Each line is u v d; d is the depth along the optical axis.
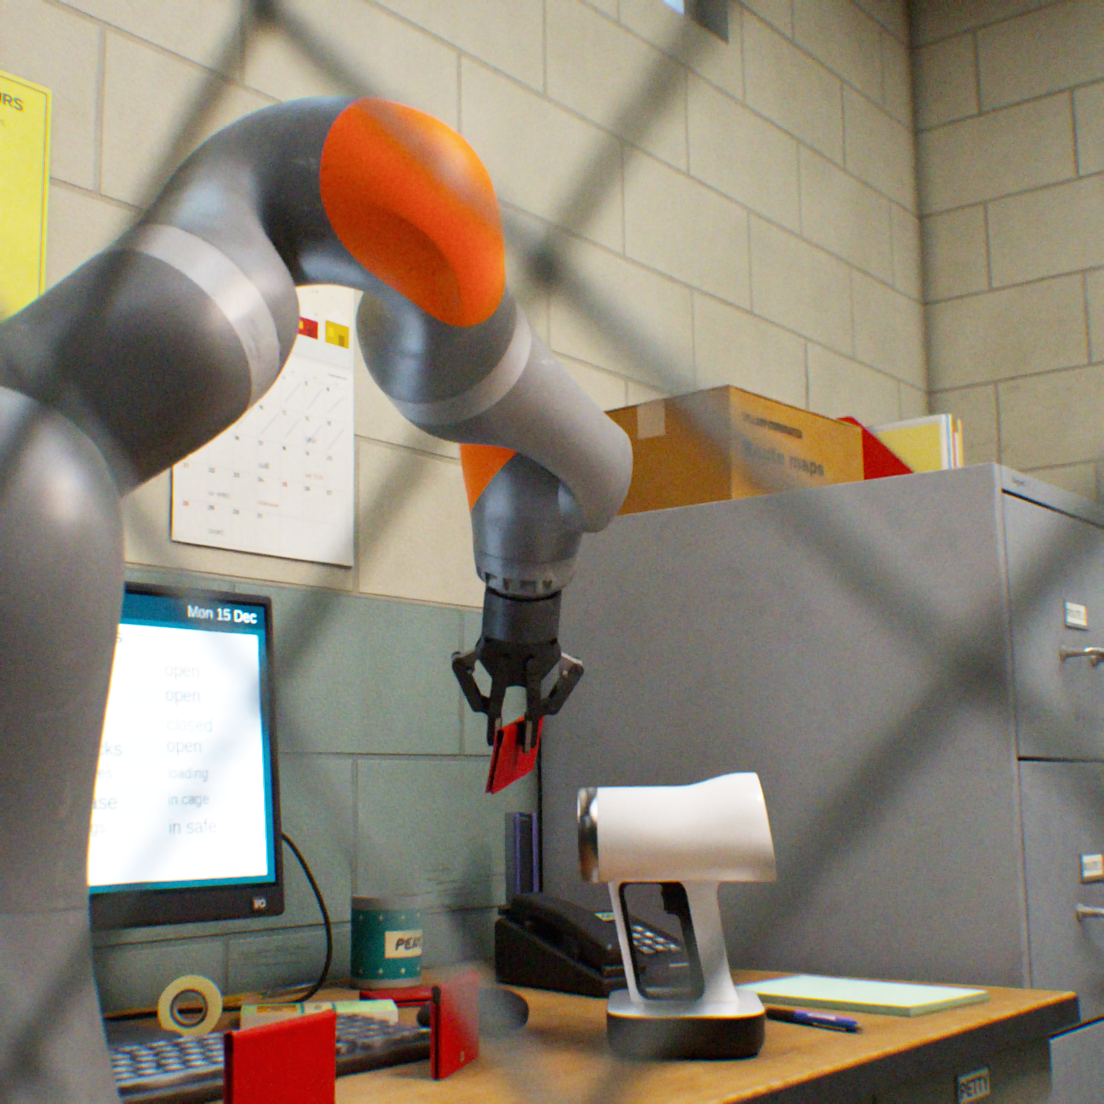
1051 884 1.822
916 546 1.873
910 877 1.829
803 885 0.113
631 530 2.134
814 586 1.951
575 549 1.476
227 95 1.866
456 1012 1.230
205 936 1.707
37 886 0.797
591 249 2.438
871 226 3.264
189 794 0.155
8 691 0.776
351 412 1.970
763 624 1.990
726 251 2.772
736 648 2.010
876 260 3.265
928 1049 1.359
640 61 2.612
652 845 1.264
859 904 1.865
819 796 1.913
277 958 1.784
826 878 1.895
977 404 3.330
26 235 1.618
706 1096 1.111
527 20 2.368
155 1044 1.217
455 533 2.109
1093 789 0.104
